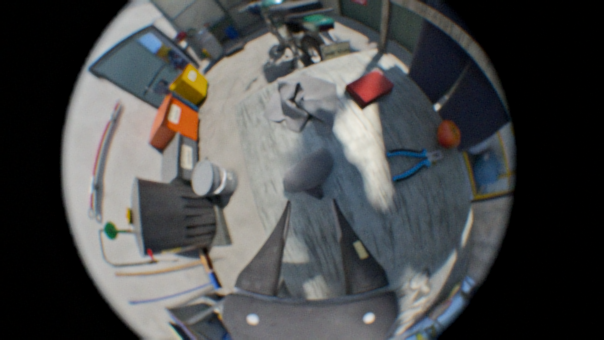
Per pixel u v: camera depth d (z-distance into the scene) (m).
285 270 0.228
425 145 0.189
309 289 0.201
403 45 0.935
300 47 0.915
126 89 0.627
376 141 0.232
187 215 0.846
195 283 0.925
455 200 0.127
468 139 0.111
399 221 0.183
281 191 0.272
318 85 0.290
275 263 0.081
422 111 0.200
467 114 0.089
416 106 0.208
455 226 0.108
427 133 0.190
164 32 1.103
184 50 2.071
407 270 0.140
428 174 0.176
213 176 0.950
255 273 0.071
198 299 0.778
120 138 0.649
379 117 0.239
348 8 1.204
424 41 0.105
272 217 0.265
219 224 1.140
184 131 1.375
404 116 0.218
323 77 0.305
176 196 0.837
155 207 0.587
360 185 0.226
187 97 1.653
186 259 1.051
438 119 0.178
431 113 0.189
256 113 0.342
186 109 1.487
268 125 0.319
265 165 0.296
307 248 0.228
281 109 0.315
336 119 0.269
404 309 0.090
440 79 0.140
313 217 0.240
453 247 0.091
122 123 0.670
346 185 0.235
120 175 0.610
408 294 0.109
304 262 0.222
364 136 0.243
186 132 1.409
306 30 0.651
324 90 0.290
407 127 0.212
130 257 0.369
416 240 0.155
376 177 0.219
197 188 0.968
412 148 0.201
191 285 0.855
